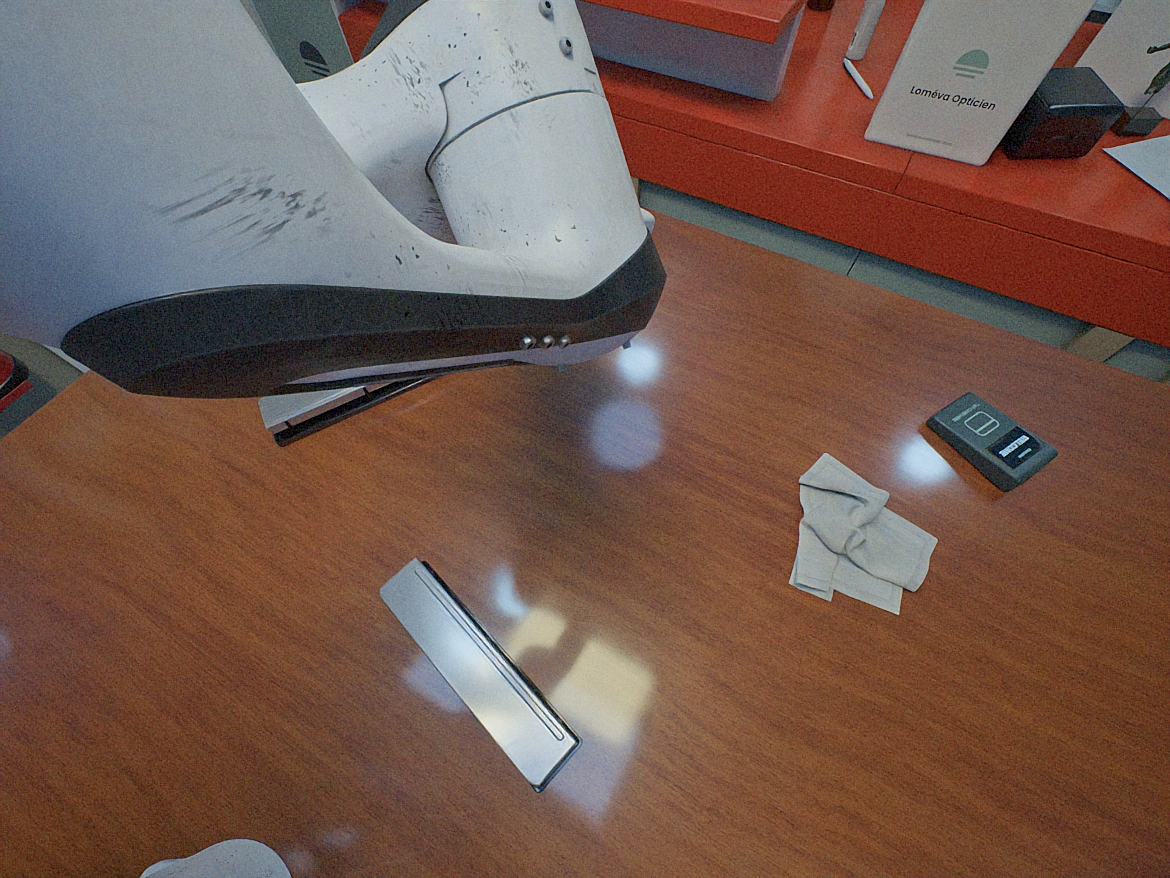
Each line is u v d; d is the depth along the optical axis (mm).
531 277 185
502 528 638
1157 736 512
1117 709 524
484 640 534
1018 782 497
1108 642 554
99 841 497
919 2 1146
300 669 567
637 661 560
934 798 493
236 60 90
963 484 647
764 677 548
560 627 579
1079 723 519
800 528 620
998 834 478
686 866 474
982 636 561
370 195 120
